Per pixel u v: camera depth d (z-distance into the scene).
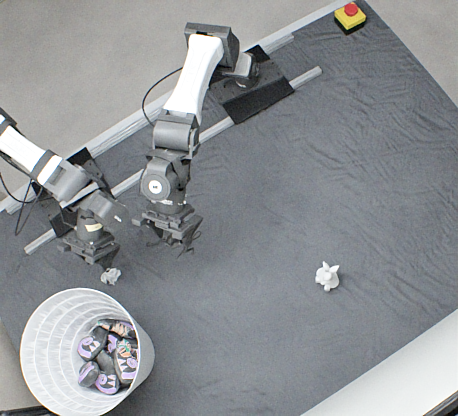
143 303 1.321
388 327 1.302
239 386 1.276
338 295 1.320
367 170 1.387
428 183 1.378
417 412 0.516
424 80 1.443
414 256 1.338
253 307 1.316
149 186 0.886
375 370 1.181
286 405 1.265
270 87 1.413
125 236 1.358
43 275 1.338
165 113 0.910
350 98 1.432
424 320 1.304
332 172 1.387
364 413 0.715
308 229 1.355
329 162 1.393
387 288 1.322
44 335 1.095
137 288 1.329
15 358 1.478
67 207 0.988
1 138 0.914
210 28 0.953
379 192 1.374
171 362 1.289
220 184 1.384
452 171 1.385
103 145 1.395
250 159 1.397
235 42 1.020
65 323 1.152
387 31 1.479
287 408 1.264
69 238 1.028
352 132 1.410
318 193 1.375
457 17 2.379
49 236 1.340
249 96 1.408
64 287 1.331
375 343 1.294
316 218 1.361
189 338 1.301
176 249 1.349
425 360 0.827
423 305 1.312
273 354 1.291
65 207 0.980
